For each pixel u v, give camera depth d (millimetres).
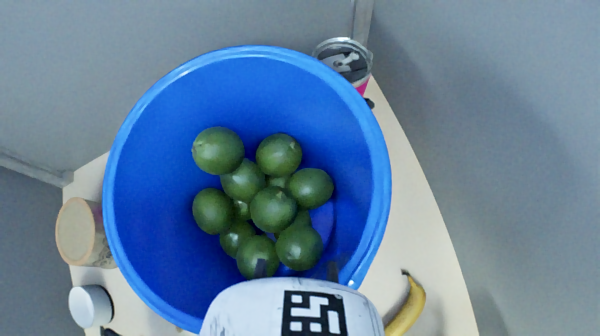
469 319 367
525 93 176
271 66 255
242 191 354
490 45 196
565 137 142
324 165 407
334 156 337
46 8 183
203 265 320
